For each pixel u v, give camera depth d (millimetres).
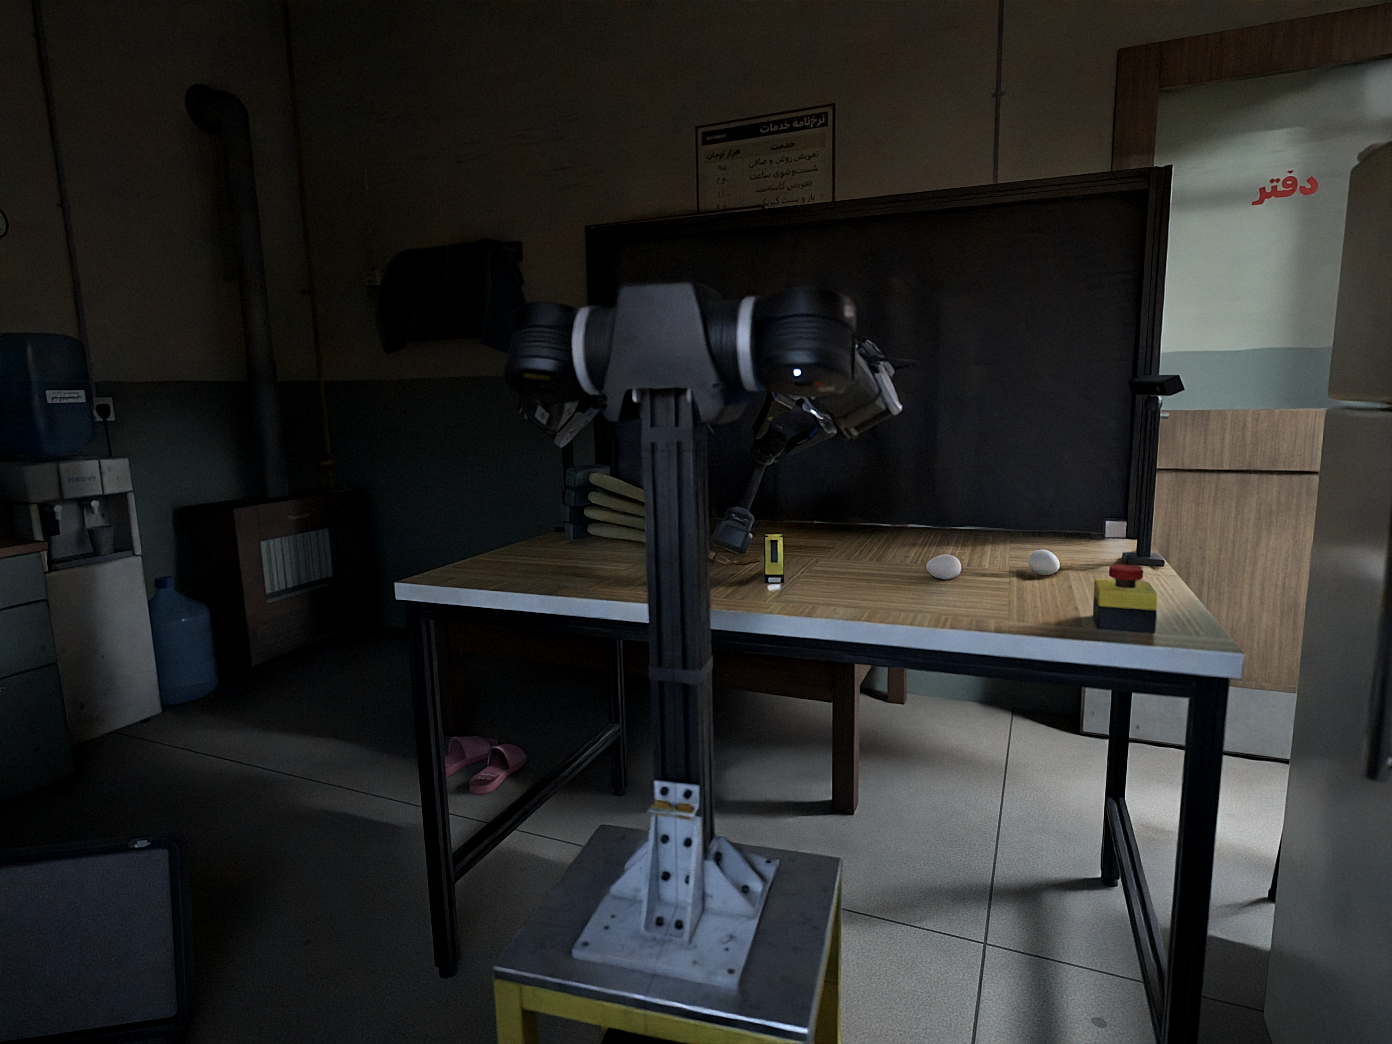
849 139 2715
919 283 1801
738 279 1948
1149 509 1426
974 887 1799
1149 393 1403
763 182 2849
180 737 2700
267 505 3240
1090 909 1715
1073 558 1496
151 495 3145
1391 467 954
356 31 3464
